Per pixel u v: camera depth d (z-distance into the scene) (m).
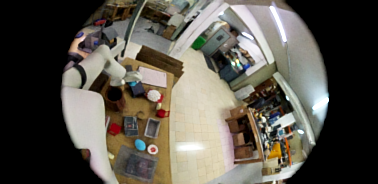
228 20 3.493
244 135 2.003
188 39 2.042
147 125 0.475
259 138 1.464
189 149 1.328
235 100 3.906
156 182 0.292
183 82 2.311
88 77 0.105
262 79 3.693
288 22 0.565
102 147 0.056
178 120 1.578
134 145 0.385
